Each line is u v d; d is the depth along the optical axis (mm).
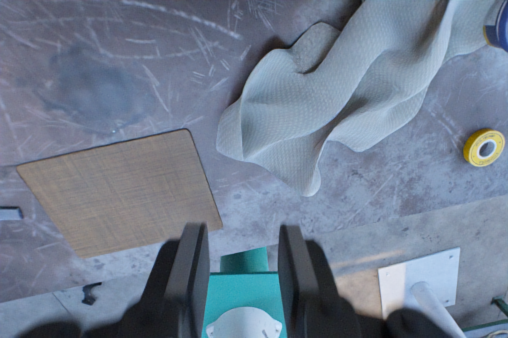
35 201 472
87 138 431
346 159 493
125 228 511
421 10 378
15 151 430
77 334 64
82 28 364
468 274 1929
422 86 395
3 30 357
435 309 1717
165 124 433
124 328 66
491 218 1705
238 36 386
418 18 382
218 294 725
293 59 392
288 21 384
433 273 1871
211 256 566
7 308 1661
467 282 1968
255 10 374
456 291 2003
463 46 403
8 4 345
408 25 382
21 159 436
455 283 1942
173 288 79
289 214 536
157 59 390
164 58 390
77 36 368
